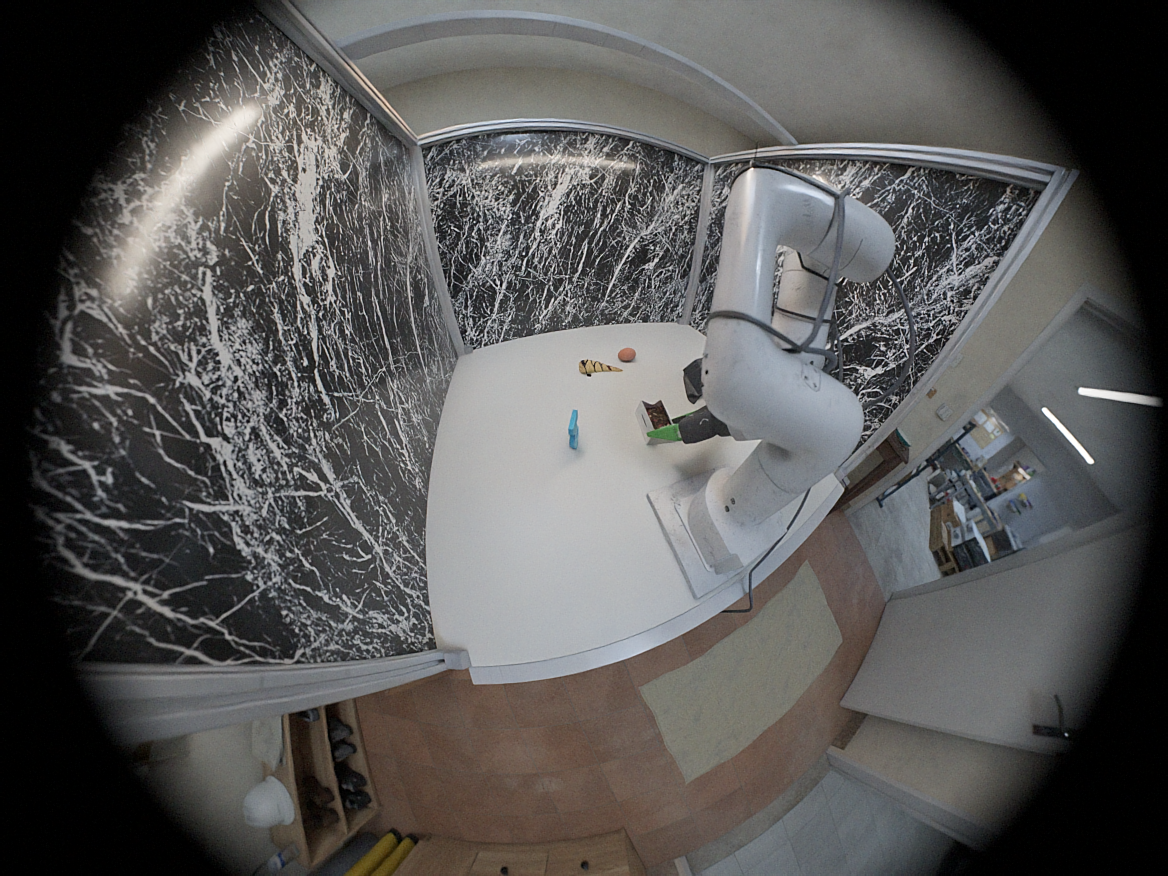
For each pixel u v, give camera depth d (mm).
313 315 93
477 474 394
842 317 269
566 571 291
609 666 674
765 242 80
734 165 245
